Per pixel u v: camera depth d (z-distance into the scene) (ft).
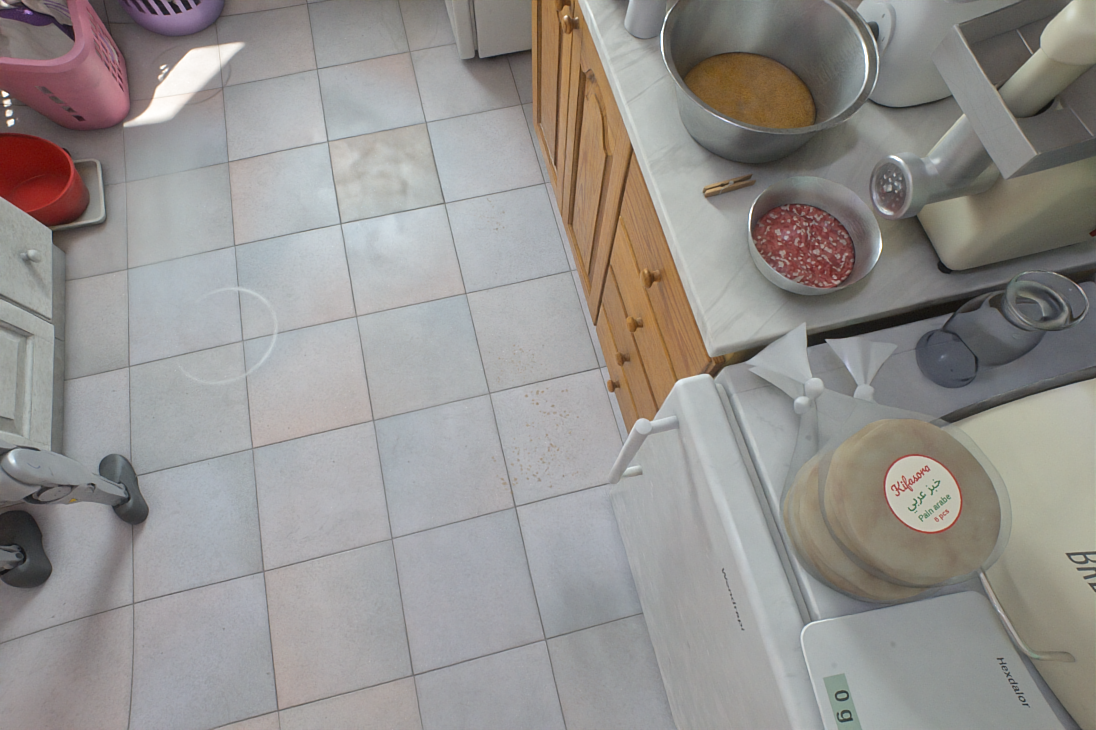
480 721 4.599
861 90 2.523
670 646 3.974
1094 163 2.055
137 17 6.788
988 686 2.121
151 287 5.821
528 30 6.484
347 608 4.862
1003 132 1.844
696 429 2.503
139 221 6.074
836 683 2.114
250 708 4.612
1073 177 2.060
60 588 4.900
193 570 4.948
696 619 3.151
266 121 6.509
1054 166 1.868
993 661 2.147
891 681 2.119
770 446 2.462
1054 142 1.890
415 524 5.086
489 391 5.494
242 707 4.614
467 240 6.026
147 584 4.908
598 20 3.113
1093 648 2.017
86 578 4.923
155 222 6.071
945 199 2.265
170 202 6.152
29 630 4.807
